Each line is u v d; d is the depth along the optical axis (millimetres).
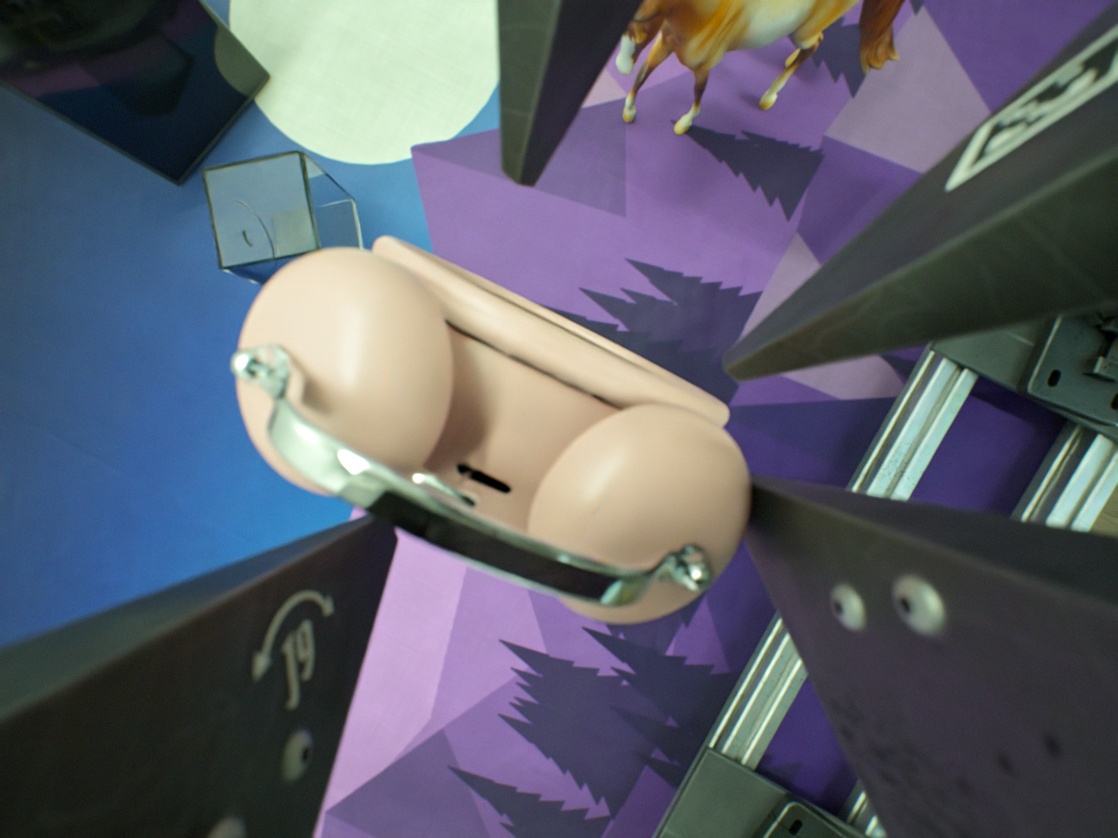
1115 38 62
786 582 85
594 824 404
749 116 386
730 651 395
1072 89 61
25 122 418
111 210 415
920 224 71
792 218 386
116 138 349
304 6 403
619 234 393
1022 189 54
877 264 73
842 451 387
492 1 395
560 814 405
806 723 393
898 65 379
